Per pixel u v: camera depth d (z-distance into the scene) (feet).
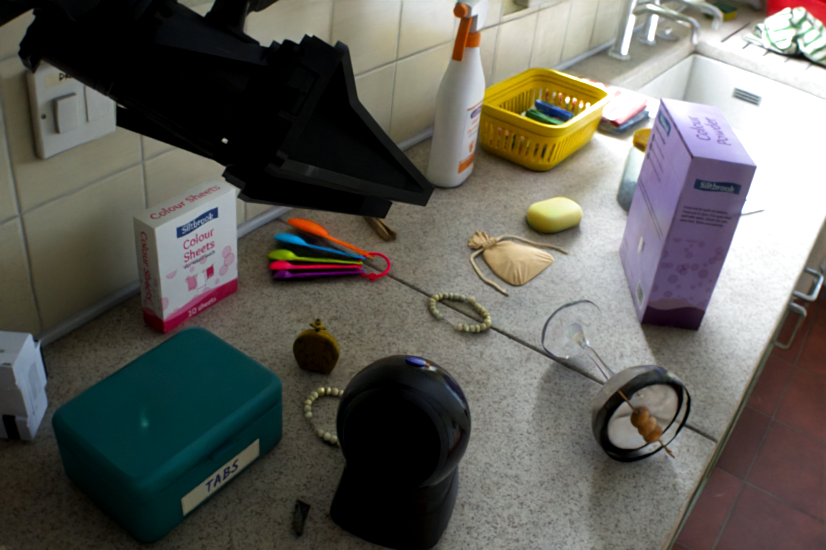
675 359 2.898
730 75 6.447
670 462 2.464
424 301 3.023
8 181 2.232
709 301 2.978
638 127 4.684
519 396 2.648
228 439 2.100
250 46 1.193
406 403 1.906
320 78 1.076
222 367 2.242
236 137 1.254
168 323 2.692
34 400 2.246
